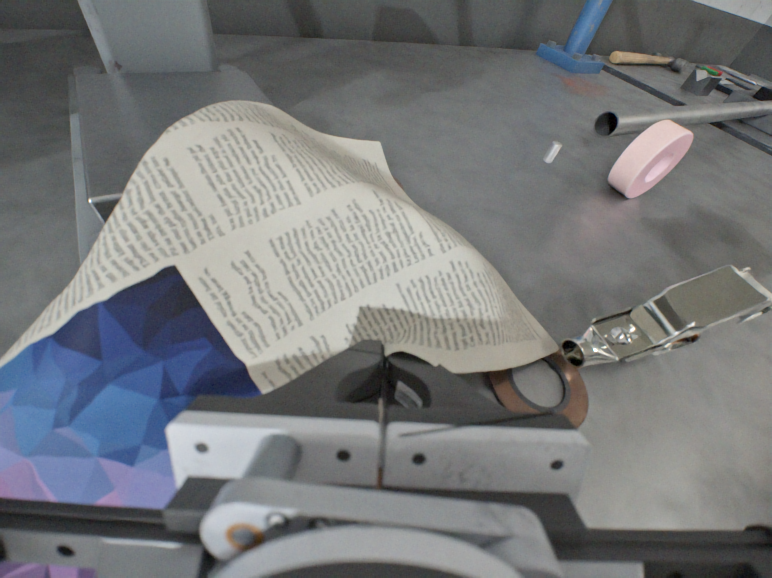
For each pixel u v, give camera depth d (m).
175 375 0.114
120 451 0.102
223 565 0.061
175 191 0.115
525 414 0.073
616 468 0.147
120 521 0.063
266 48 0.403
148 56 0.207
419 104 0.377
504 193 0.284
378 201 0.142
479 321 0.133
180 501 0.061
